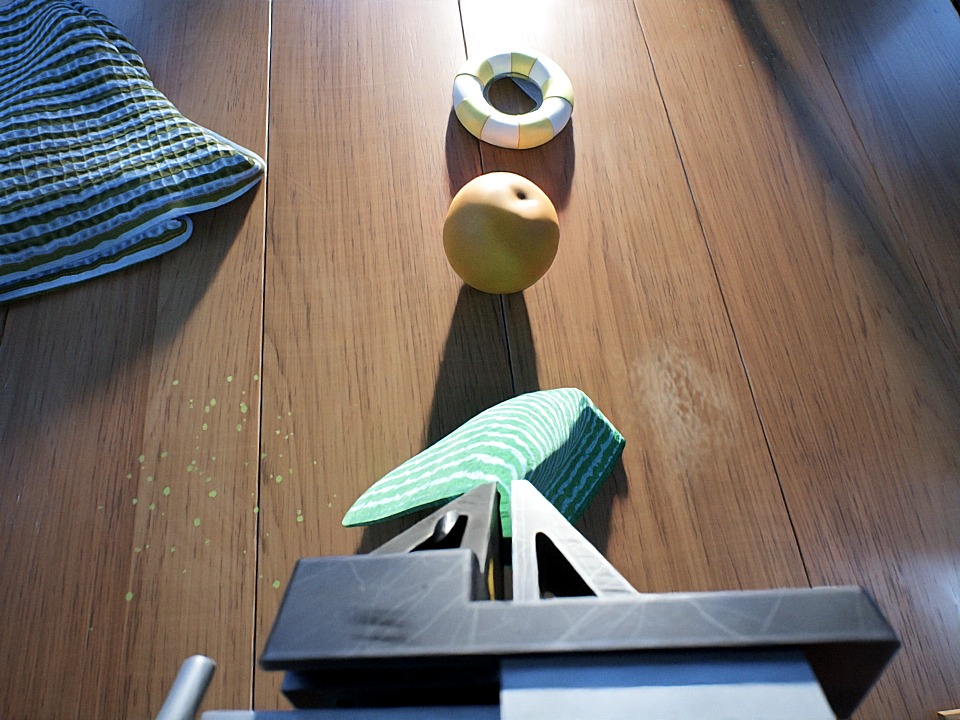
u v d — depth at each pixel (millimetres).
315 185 336
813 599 67
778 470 291
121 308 299
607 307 320
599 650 66
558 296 320
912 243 352
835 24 423
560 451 203
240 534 262
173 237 307
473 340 306
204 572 255
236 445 276
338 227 327
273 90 361
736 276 334
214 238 318
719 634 65
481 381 298
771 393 307
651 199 350
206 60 366
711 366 311
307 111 356
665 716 60
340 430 283
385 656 69
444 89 371
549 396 240
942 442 304
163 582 252
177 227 305
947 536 285
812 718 58
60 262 297
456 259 278
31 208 290
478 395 295
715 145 370
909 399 312
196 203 307
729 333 319
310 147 346
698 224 346
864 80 403
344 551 262
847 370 316
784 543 278
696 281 330
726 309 326
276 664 71
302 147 346
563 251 331
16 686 234
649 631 66
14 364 283
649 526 276
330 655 70
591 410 278
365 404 289
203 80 360
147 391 283
